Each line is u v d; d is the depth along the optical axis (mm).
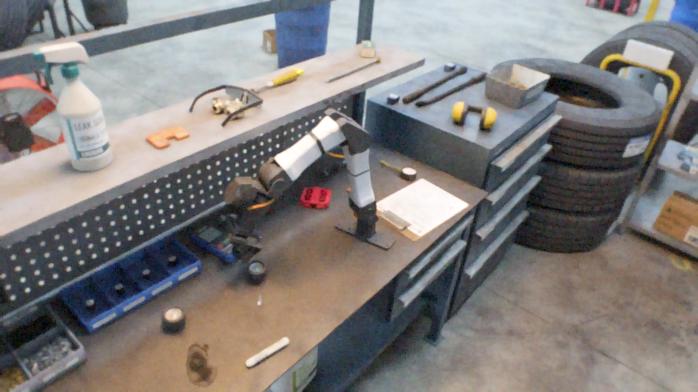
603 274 2827
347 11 7106
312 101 1398
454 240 1886
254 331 1253
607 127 2450
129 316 1260
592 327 2487
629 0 8494
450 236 1725
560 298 2645
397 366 2224
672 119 2669
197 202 1596
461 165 1956
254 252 1349
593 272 2836
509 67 2344
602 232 2911
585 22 7792
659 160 2846
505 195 2231
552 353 2337
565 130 2508
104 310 1263
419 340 2353
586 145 2515
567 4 8800
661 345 2413
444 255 1841
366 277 1442
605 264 2901
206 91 1319
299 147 1272
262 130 1277
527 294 2654
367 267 1476
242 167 1691
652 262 2946
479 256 2331
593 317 2544
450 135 1931
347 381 1890
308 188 1752
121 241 1422
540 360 2299
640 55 3311
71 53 921
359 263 1488
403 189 1823
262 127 1272
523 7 8249
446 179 1910
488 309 2546
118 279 1356
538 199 2772
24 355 1117
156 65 4942
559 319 2519
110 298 1250
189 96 4387
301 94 1432
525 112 2143
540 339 2403
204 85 4604
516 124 2035
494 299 2607
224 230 1568
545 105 2226
